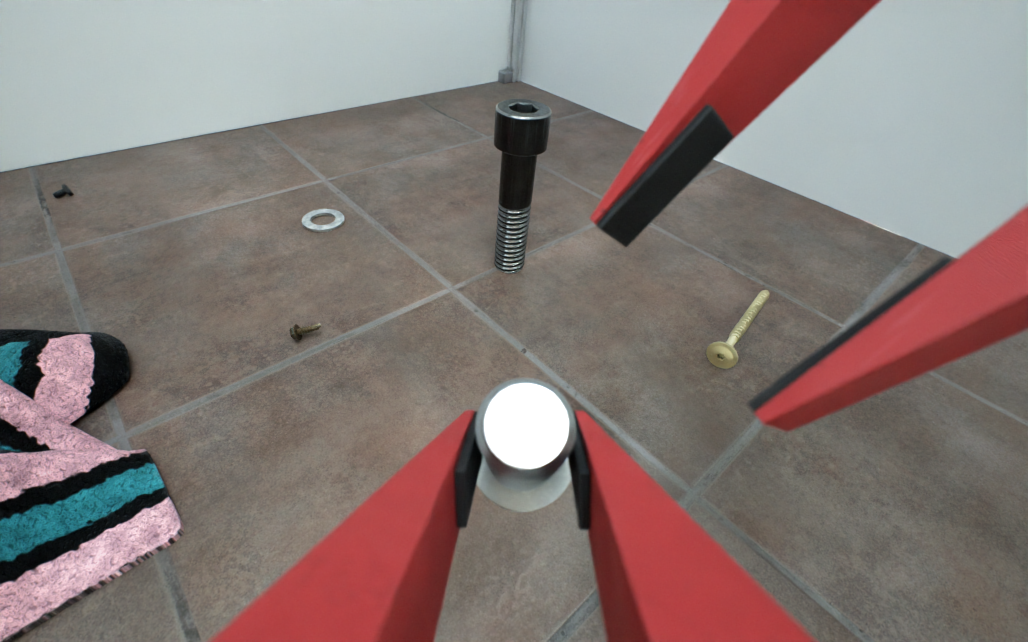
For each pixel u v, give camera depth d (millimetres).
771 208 546
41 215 435
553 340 360
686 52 612
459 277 409
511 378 329
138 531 233
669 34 619
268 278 391
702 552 58
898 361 63
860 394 72
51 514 227
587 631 219
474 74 797
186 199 473
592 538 86
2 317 338
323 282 392
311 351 335
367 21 640
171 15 507
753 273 445
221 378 312
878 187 517
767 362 358
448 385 320
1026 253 55
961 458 305
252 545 236
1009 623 234
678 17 602
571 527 254
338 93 667
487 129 665
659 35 629
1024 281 55
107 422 282
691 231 495
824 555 252
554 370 337
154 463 259
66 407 272
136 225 434
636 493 73
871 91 489
